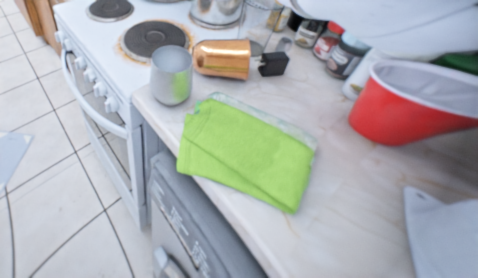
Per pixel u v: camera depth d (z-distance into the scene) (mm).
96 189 1262
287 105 519
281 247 350
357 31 268
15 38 2226
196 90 550
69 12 854
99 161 1370
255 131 438
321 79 574
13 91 1758
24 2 1873
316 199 391
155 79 476
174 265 620
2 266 1089
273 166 403
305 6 304
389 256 364
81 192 1253
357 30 267
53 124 1550
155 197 531
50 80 1833
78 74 963
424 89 446
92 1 911
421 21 240
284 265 340
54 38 1727
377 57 470
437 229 353
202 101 527
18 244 1123
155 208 625
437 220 355
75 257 1079
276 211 376
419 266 360
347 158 439
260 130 438
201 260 435
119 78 614
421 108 391
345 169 426
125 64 652
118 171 1013
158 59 516
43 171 1334
